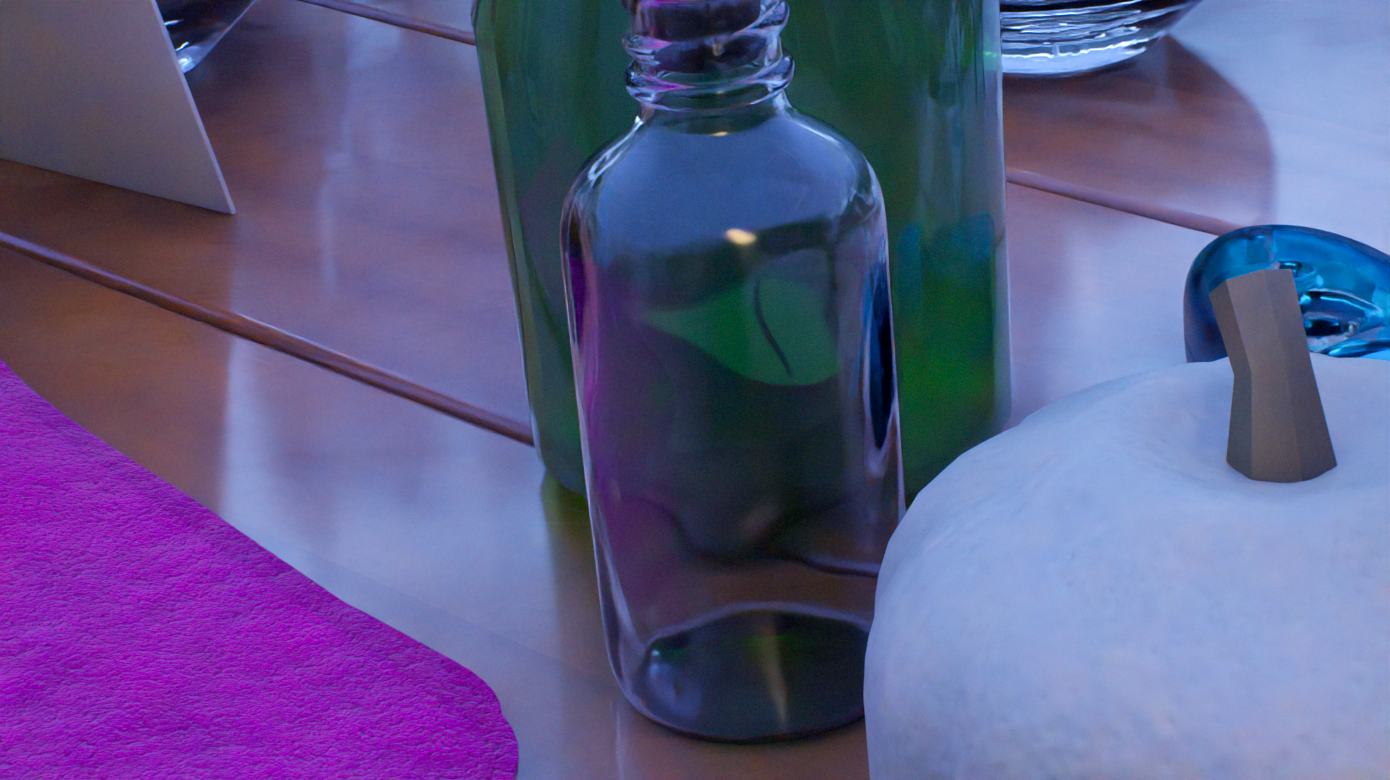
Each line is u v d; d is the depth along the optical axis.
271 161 0.620
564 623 0.436
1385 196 0.557
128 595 0.436
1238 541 0.310
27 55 0.605
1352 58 0.626
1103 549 0.314
